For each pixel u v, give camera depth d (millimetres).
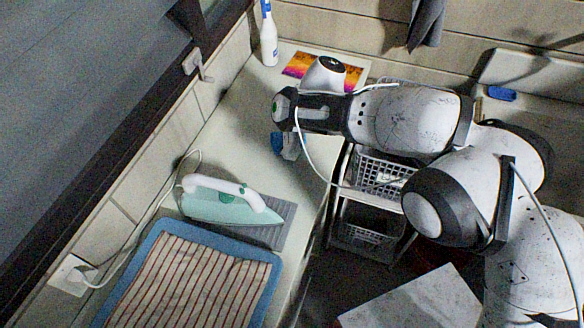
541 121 1116
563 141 1143
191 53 908
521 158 415
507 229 387
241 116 1110
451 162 420
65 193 668
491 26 1033
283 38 1347
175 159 998
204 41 966
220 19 1071
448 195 390
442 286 927
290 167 993
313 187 953
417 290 923
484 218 390
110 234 817
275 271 776
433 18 985
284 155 903
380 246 1609
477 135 447
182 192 868
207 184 796
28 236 618
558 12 942
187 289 758
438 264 1676
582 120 1077
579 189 1217
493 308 459
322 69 729
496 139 434
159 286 763
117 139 748
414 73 1260
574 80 1055
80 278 706
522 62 1066
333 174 1885
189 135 1035
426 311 892
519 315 422
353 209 1745
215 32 1034
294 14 1237
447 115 432
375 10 1119
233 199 841
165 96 868
